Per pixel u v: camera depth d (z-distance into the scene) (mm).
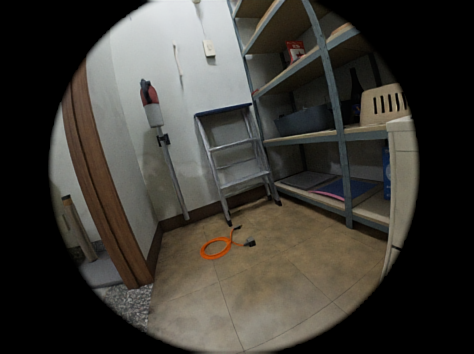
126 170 836
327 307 413
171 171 1083
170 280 692
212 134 1238
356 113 805
